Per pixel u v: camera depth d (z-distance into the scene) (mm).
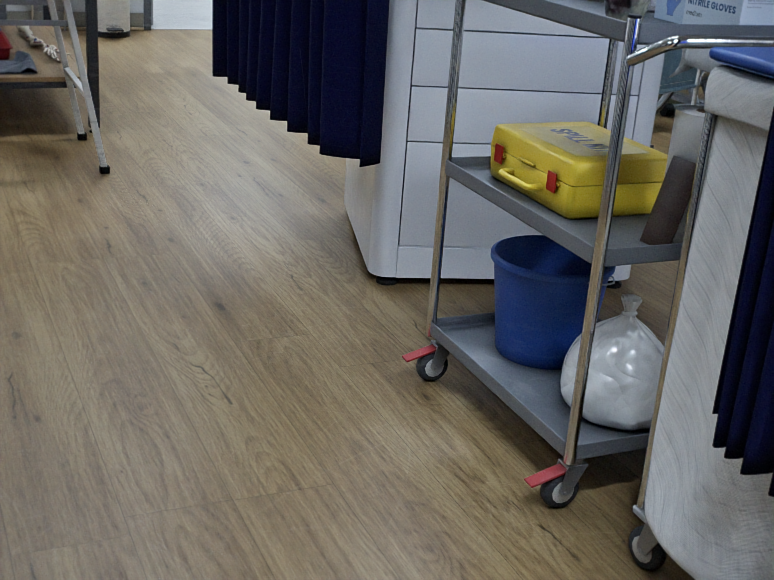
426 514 1985
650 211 2131
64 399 2292
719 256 1629
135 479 2026
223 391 2376
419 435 2256
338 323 2763
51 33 5127
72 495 1962
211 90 5260
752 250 1272
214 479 2045
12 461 2054
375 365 2551
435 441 2237
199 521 1915
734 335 1311
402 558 1856
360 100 2501
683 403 1720
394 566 1833
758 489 1560
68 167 3881
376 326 2762
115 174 3842
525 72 2856
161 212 3486
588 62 2870
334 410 2331
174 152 4168
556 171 2076
